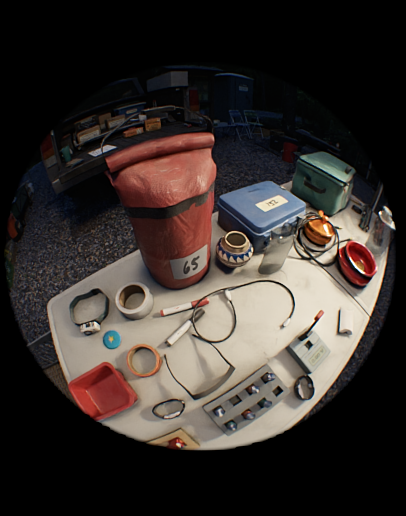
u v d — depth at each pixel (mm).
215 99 4768
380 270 546
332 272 561
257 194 640
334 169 688
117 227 1865
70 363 372
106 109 2136
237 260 518
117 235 1789
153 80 1873
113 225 1901
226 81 3874
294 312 479
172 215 339
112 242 1727
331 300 491
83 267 1530
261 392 319
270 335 442
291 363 385
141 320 479
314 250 614
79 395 278
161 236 375
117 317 482
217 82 4140
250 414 260
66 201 2393
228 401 312
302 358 364
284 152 2996
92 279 565
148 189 304
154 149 298
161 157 319
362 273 460
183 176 321
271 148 3648
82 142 1478
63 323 453
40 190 3005
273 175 2639
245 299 516
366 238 678
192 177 328
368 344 896
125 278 569
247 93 4336
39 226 2026
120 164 283
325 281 539
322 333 426
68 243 1746
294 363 383
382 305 1120
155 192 306
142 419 297
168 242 391
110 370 358
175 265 448
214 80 4147
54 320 455
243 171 2687
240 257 515
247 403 304
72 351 398
